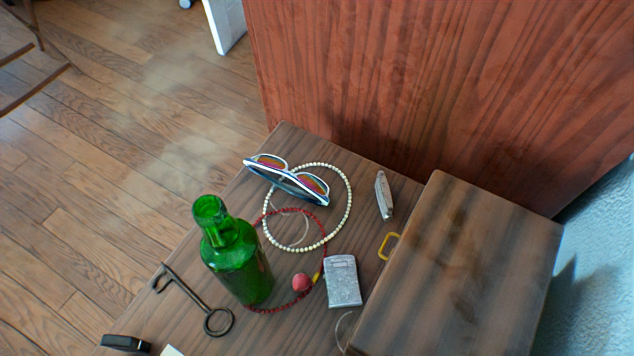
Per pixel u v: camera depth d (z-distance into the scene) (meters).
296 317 0.476
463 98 0.519
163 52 2.122
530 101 0.467
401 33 0.492
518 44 0.420
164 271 0.508
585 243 0.506
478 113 0.524
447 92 0.525
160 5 2.355
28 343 1.337
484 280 0.390
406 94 0.568
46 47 2.178
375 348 0.359
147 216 1.586
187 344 0.463
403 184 0.573
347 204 0.558
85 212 1.604
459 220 0.426
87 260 1.491
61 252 1.512
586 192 0.585
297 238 0.531
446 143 0.603
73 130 1.844
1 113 1.810
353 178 0.581
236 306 0.485
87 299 1.410
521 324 0.366
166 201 1.621
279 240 0.531
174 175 1.690
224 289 0.497
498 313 0.372
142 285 1.433
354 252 0.518
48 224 1.578
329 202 0.560
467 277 0.392
